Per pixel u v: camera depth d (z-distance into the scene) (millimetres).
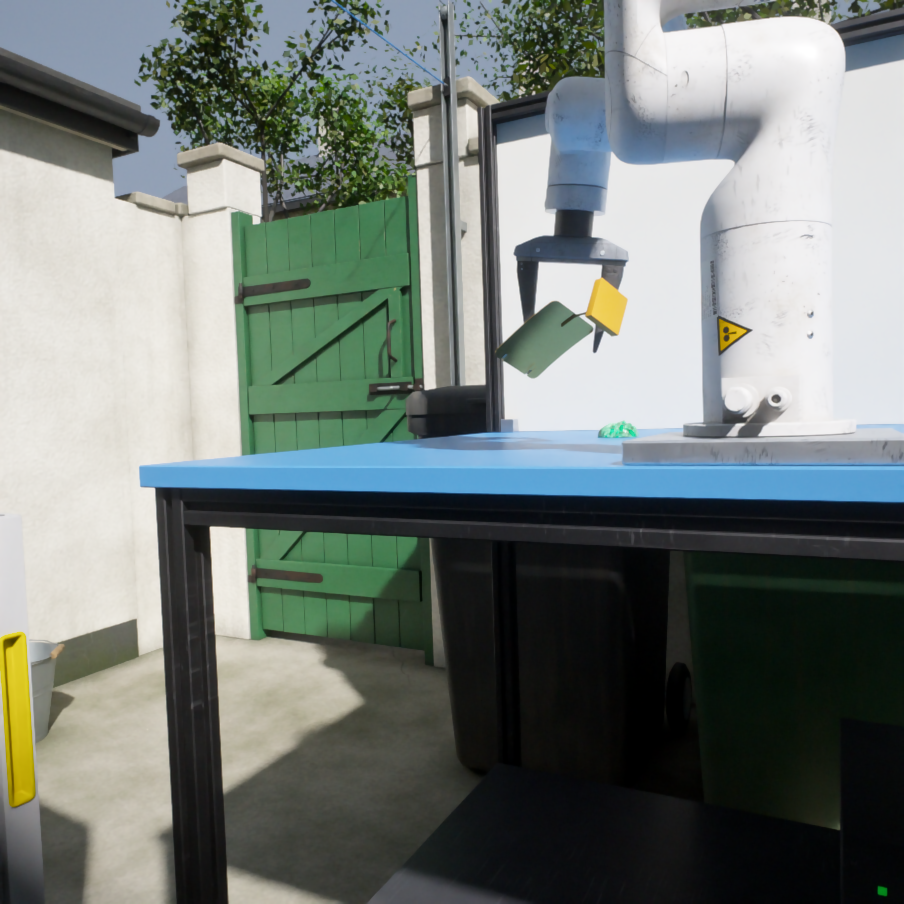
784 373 549
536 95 1463
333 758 2122
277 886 1550
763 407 551
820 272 552
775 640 1584
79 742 2286
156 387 3196
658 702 2135
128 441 3070
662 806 1372
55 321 2789
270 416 3200
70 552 2838
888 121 1228
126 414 3063
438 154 2703
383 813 1820
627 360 1444
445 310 2741
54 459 2782
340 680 2748
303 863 1627
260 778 2018
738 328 561
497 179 1538
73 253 2856
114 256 3016
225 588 3332
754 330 554
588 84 817
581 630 1784
